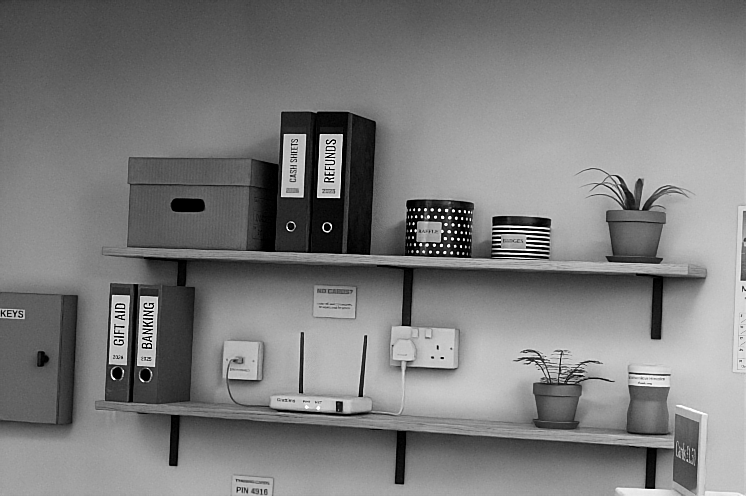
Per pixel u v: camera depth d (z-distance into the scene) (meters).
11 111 4.275
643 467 3.695
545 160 3.799
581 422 3.746
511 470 3.795
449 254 3.702
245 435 4.018
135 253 3.912
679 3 3.712
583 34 3.782
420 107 3.905
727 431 3.637
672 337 3.686
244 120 4.054
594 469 3.731
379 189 3.930
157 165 3.914
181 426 4.076
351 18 3.972
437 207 3.702
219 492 4.035
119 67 4.175
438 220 3.701
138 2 4.165
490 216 3.837
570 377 3.643
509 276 3.816
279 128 4.023
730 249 3.651
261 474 4.000
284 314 3.998
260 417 3.788
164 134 4.125
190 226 3.883
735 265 3.646
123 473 4.124
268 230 3.938
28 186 4.249
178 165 3.895
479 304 3.837
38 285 4.227
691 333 3.672
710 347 3.657
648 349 3.702
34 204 4.240
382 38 3.944
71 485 4.171
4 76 4.286
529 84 3.819
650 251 3.584
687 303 3.678
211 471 4.044
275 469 3.989
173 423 4.078
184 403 3.967
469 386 3.837
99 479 4.145
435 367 3.829
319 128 3.777
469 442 3.831
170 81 4.126
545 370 3.779
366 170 3.881
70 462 4.175
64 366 4.138
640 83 3.734
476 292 3.841
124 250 3.922
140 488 4.107
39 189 4.237
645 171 3.721
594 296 3.748
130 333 3.916
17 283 4.247
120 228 4.155
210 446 4.048
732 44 3.669
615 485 3.714
